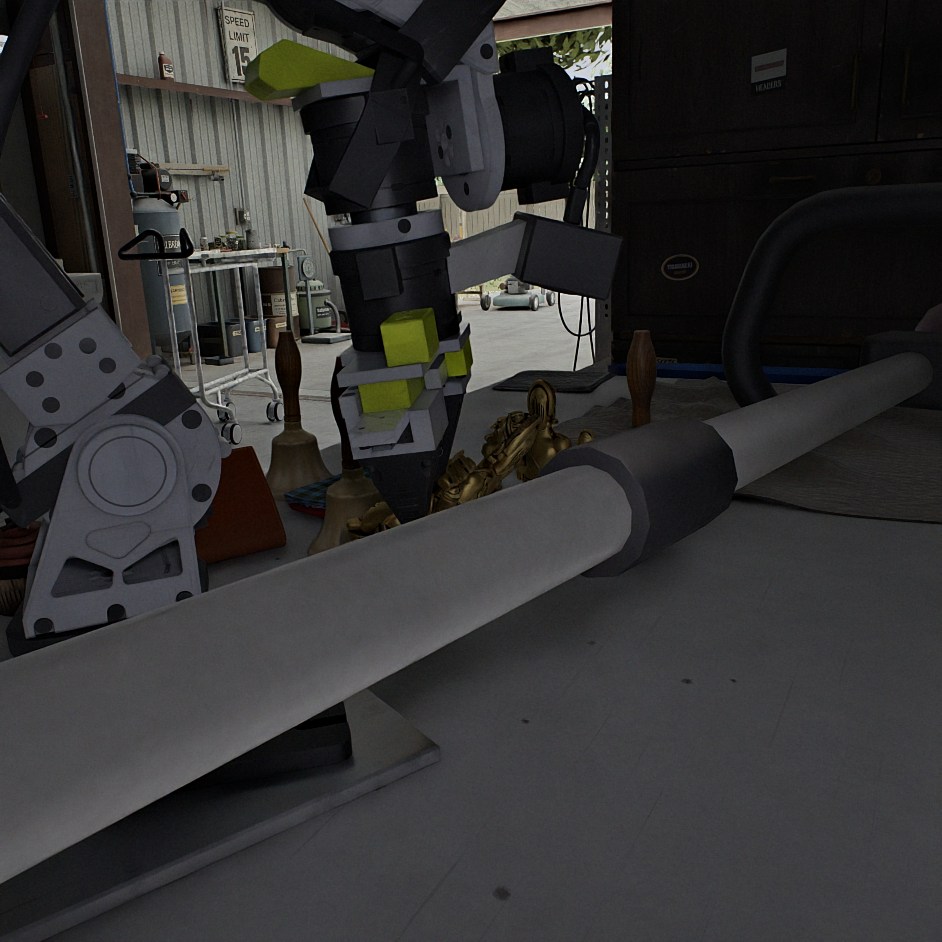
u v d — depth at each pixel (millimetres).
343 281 443
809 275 1931
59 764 107
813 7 1798
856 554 667
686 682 496
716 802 395
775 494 792
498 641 554
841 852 361
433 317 419
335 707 449
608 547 216
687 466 241
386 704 468
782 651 526
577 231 426
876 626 552
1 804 101
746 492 797
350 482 696
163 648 123
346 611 146
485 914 337
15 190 6221
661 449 238
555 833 379
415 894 348
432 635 163
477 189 448
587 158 435
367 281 421
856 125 1815
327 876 360
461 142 432
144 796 119
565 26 9019
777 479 848
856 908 332
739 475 281
